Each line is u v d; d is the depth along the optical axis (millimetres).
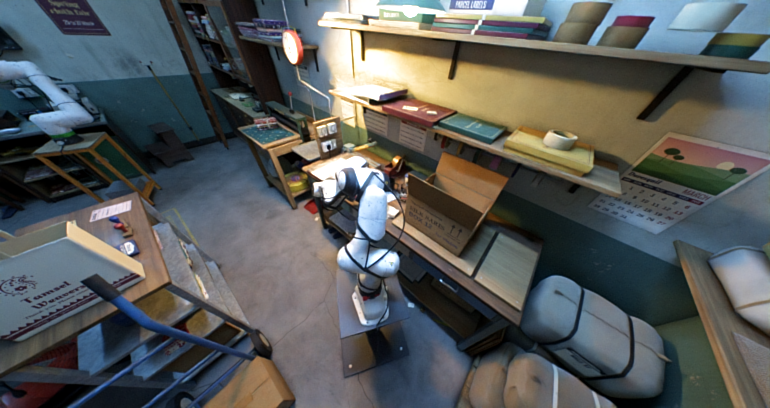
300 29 1708
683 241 833
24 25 1934
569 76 809
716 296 625
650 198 830
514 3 641
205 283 1306
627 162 824
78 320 692
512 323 863
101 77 2379
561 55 794
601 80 759
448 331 1538
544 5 758
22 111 2039
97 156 1824
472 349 1372
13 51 1953
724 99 617
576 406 768
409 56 1202
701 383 787
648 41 653
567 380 830
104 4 2180
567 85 825
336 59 1609
